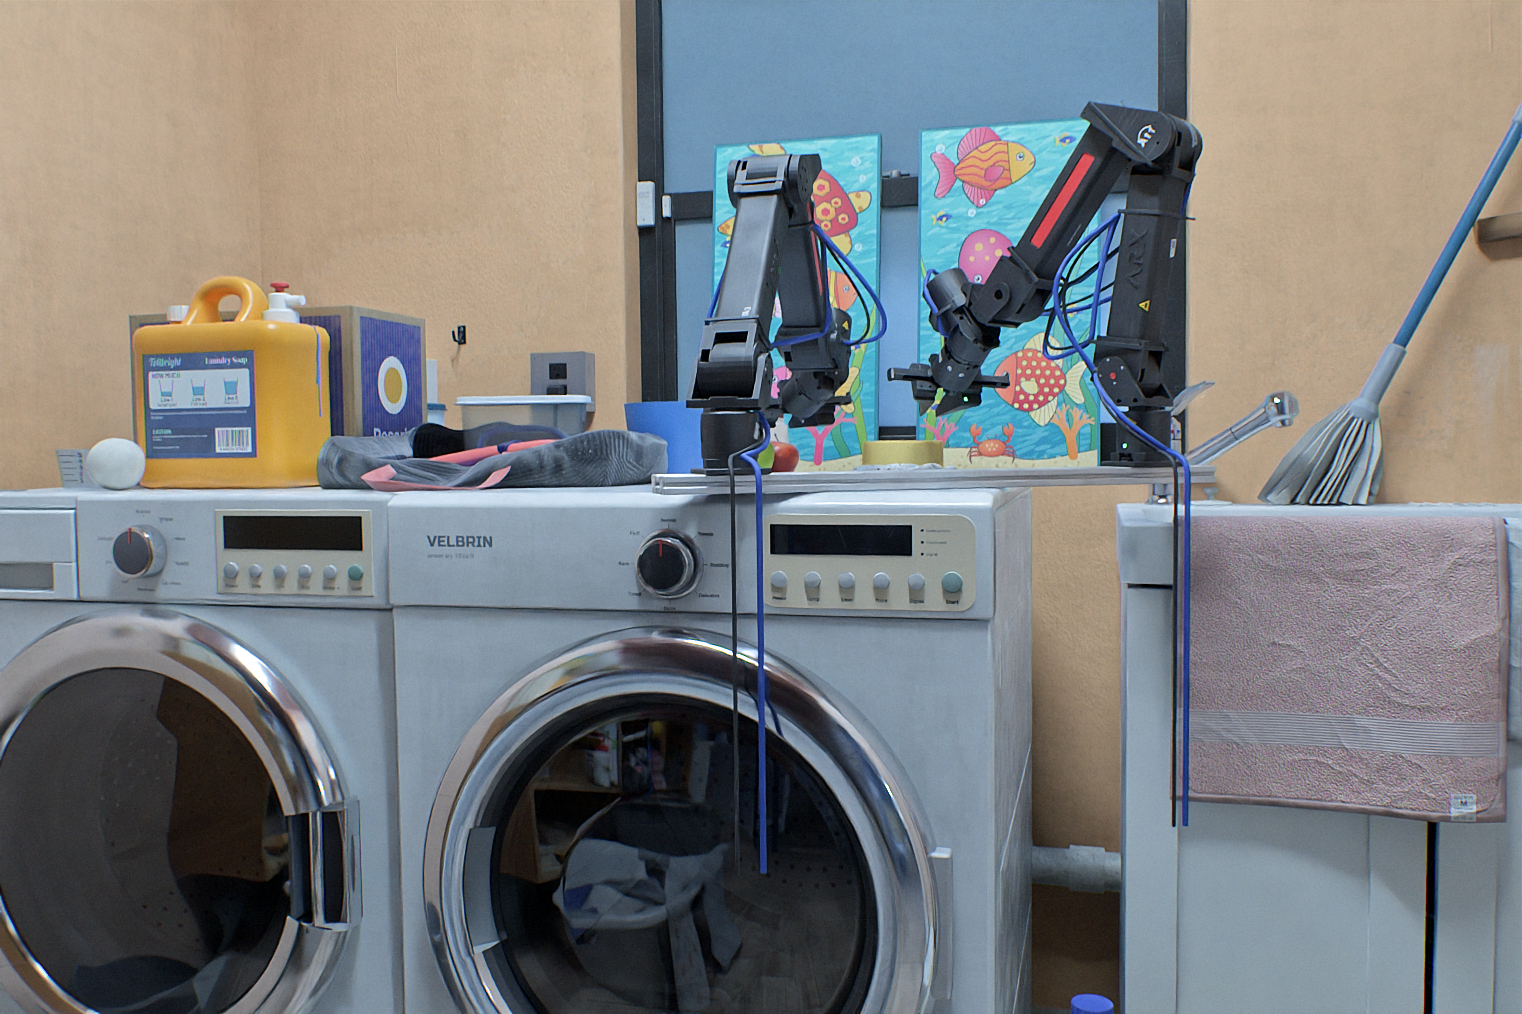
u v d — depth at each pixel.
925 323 2.194
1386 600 1.477
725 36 2.350
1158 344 1.473
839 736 1.280
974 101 2.237
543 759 1.418
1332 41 1.966
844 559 1.312
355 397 1.816
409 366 1.965
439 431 1.982
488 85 2.346
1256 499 2.031
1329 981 1.548
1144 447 1.454
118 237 2.131
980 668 1.286
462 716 1.445
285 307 1.720
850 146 2.247
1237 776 1.542
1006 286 1.555
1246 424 1.906
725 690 1.304
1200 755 1.551
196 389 1.696
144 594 1.581
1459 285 1.937
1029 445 2.137
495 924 1.435
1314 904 1.548
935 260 2.195
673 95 2.382
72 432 2.037
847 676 1.323
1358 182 1.967
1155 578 1.566
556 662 1.363
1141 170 1.458
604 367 2.315
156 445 1.720
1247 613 1.530
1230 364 2.031
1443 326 1.946
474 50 2.350
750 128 2.347
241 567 1.540
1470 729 1.443
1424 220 1.945
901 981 1.272
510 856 1.441
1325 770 1.511
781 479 1.328
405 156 2.399
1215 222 2.025
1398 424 1.970
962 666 1.291
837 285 2.239
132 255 2.162
